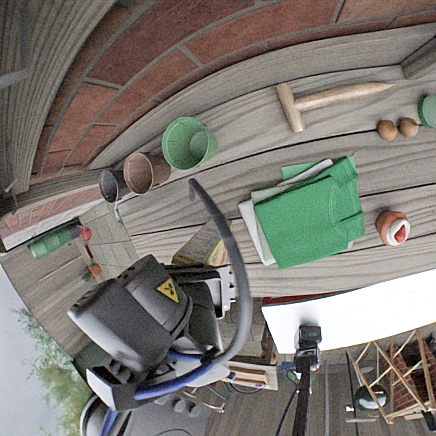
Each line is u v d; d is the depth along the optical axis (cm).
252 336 186.2
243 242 39.5
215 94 25.1
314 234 28.3
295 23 10.0
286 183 29.5
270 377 91.7
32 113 8.5
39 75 5.6
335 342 45.2
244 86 23.8
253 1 7.3
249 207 34.2
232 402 156.8
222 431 113.1
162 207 45.8
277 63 16.7
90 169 41.1
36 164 23.7
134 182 37.7
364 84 14.2
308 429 81.4
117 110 23.7
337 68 16.4
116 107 22.6
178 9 7.6
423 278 22.4
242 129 29.8
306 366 32.4
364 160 21.5
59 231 224.1
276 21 10.1
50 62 5.3
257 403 144.4
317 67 17.1
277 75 20.5
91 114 20.6
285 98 22.1
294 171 28.7
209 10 8.4
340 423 69.7
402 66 9.4
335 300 39.8
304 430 15.0
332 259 31.3
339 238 26.9
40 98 7.7
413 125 11.7
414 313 25.5
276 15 9.1
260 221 32.0
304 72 19.2
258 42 14.7
